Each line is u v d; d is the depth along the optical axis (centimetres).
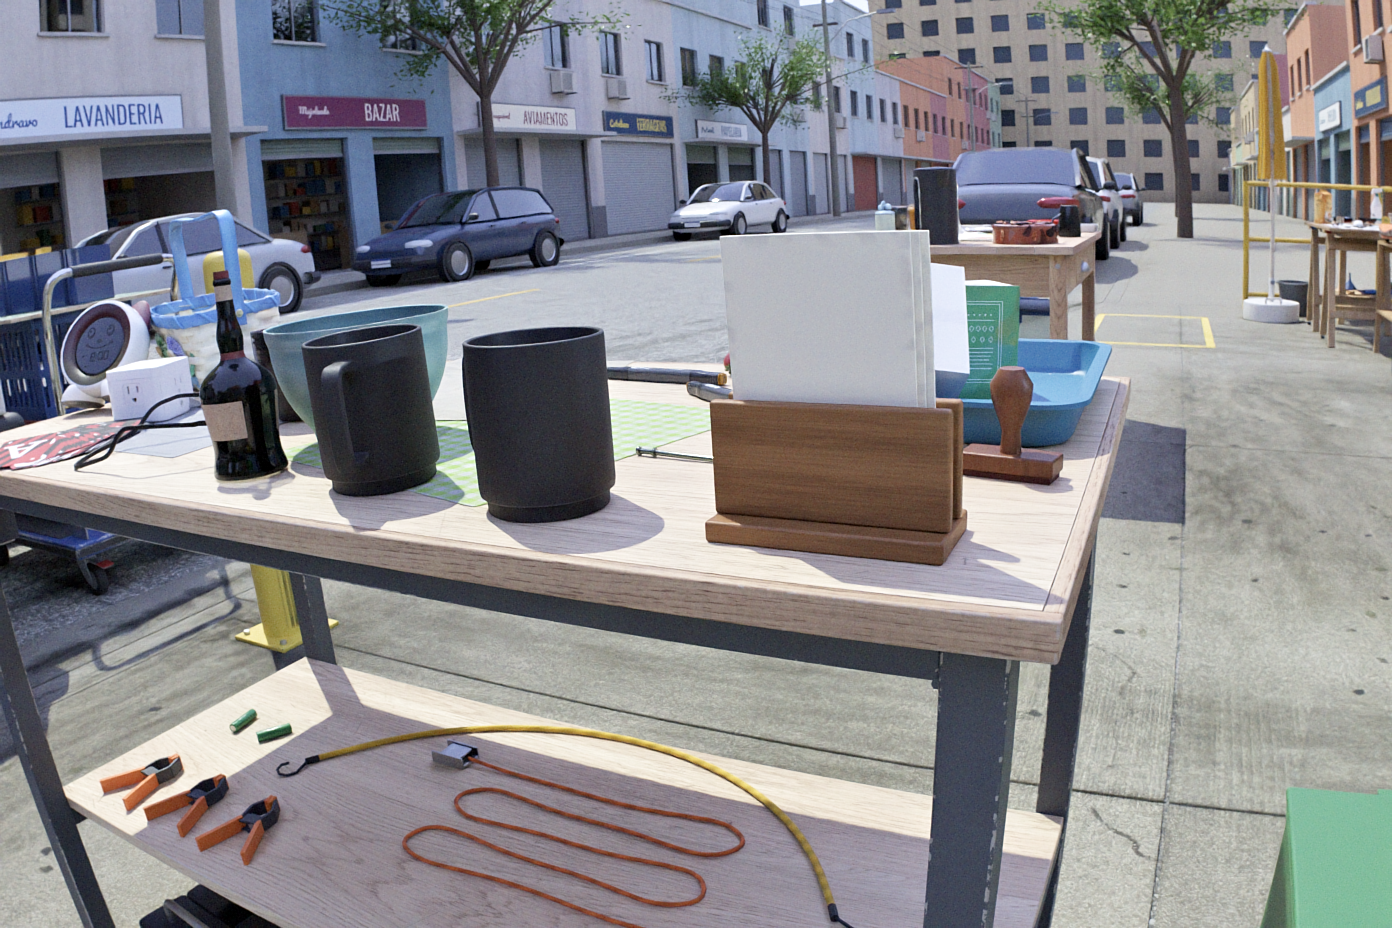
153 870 136.2
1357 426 337.5
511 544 55.9
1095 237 344.4
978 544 50.4
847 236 47.5
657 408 89.5
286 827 107.4
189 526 69.3
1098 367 77.5
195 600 250.4
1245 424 352.3
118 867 136.5
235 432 73.4
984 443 69.3
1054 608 41.8
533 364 56.3
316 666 150.2
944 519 48.6
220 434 73.6
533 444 57.5
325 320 89.4
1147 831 130.4
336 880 97.7
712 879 95.7
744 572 49.3
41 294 256.4
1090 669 180.9
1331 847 71.8
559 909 92.5
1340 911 64.1
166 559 285.5
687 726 175.4
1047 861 92.2
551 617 57.7
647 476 67.8
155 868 136.8
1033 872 90.9
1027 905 86.3
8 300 257.0
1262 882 114.5
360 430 65.9
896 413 48.4
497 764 120.1
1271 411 370.0
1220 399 396.7
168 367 104.1
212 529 67.8
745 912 90.3
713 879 95.7
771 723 174.1
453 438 83.5
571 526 58.3
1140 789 140.8
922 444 48.2
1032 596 43.3
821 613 46.0
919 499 49.0
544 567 53.4
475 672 202.1
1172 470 301.8
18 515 274.8
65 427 107.4
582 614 56.6
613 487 65.8
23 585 267.9
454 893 95.5
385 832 106.4
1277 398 392.2
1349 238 563.3
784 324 50.6
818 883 93.6
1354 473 281.5
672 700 185.4
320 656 152.8
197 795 110.5
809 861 97.2
